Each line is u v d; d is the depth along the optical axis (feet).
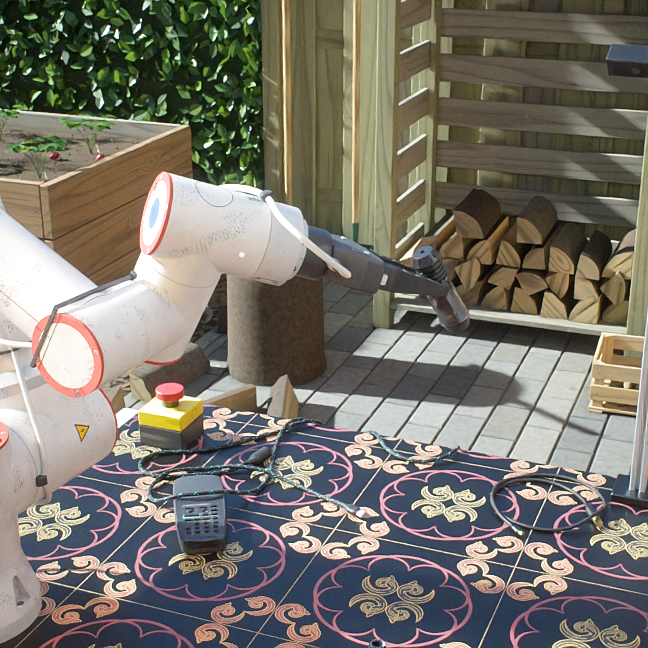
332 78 15.085
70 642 4.171
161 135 14.955
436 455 5.460
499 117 14.273
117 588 4.476
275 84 15.266
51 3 16.005
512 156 14.378
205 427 5.730
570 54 13.855
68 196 13.057
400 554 4.689
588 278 12.859
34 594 4.297
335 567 4.604
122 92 16.195
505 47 14.099
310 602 4.389
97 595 4.434
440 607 4.360
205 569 4.593
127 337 3.535
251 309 12.081
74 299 3.506
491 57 14.063
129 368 3.613
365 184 15.348
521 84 14.043
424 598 4.412
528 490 5.160
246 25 15.091
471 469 5.336
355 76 14.479
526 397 12.059
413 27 14.419
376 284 3.784
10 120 16.377
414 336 13.590
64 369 3.515
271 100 15.363
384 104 12.869
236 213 3.633
